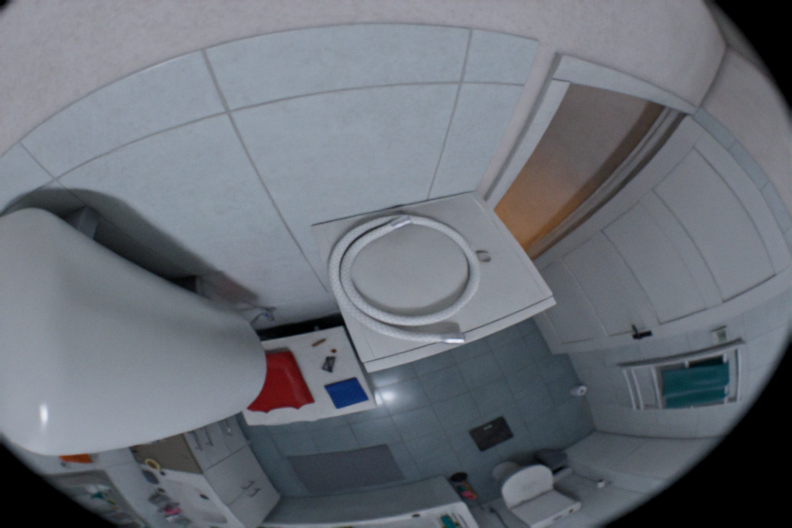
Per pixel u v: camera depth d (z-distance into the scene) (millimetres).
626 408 832
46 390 58
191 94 193
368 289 389
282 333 1601
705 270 485
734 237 334
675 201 626
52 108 124
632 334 896
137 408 139
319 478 1052
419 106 287
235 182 322
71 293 131
